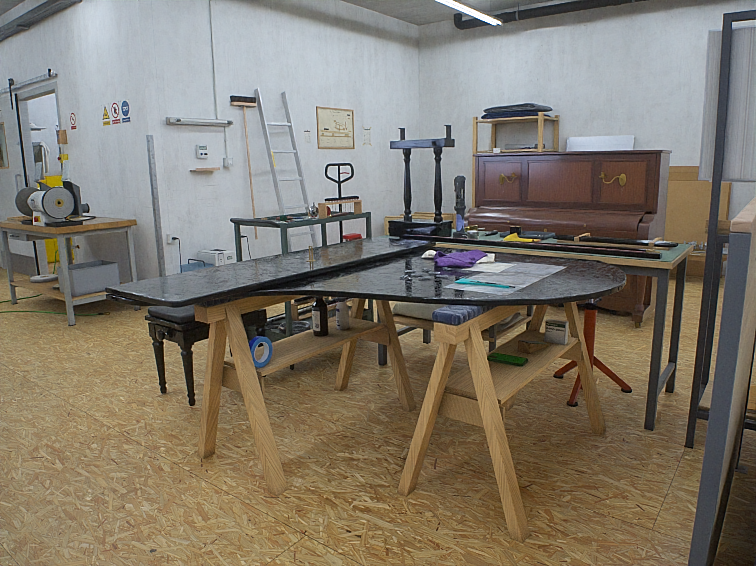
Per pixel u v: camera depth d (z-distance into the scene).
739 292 0.853
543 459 2.235
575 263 2.306
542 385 2.986
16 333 4.170
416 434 1.925
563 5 5.977
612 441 2.357
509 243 2.723
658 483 2.028
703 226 5.601
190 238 4.940
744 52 1.938
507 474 1.735
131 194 4.836
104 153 5.014
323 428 2.560
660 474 2.087
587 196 4.193
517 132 6.789
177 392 3.004
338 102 6.286
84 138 5.208
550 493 1.999
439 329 1.692
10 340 3.993
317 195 6.180
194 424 2.620
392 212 7.344
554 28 6.285
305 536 1.799
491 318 1.844
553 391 2.903
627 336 3.771
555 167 4.305
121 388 3.069
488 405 1.725
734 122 2.000
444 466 2.208
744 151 1.997
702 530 0.947
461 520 1.863
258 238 5.571
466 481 2.097
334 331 2.574
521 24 6.510
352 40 6.357
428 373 3.207
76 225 4.274
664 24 5.587
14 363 3.496
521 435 2.442
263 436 2.032
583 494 1.983
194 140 4.860
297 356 2.245
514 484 1.757
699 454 2.217
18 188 6.287
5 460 2.286
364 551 1.721
